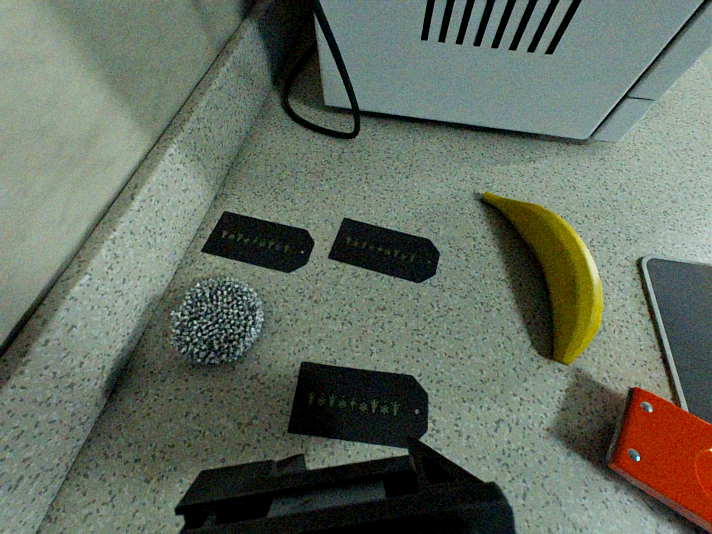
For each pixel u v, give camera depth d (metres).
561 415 0.214
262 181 0.309
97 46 0.185
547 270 0.246
